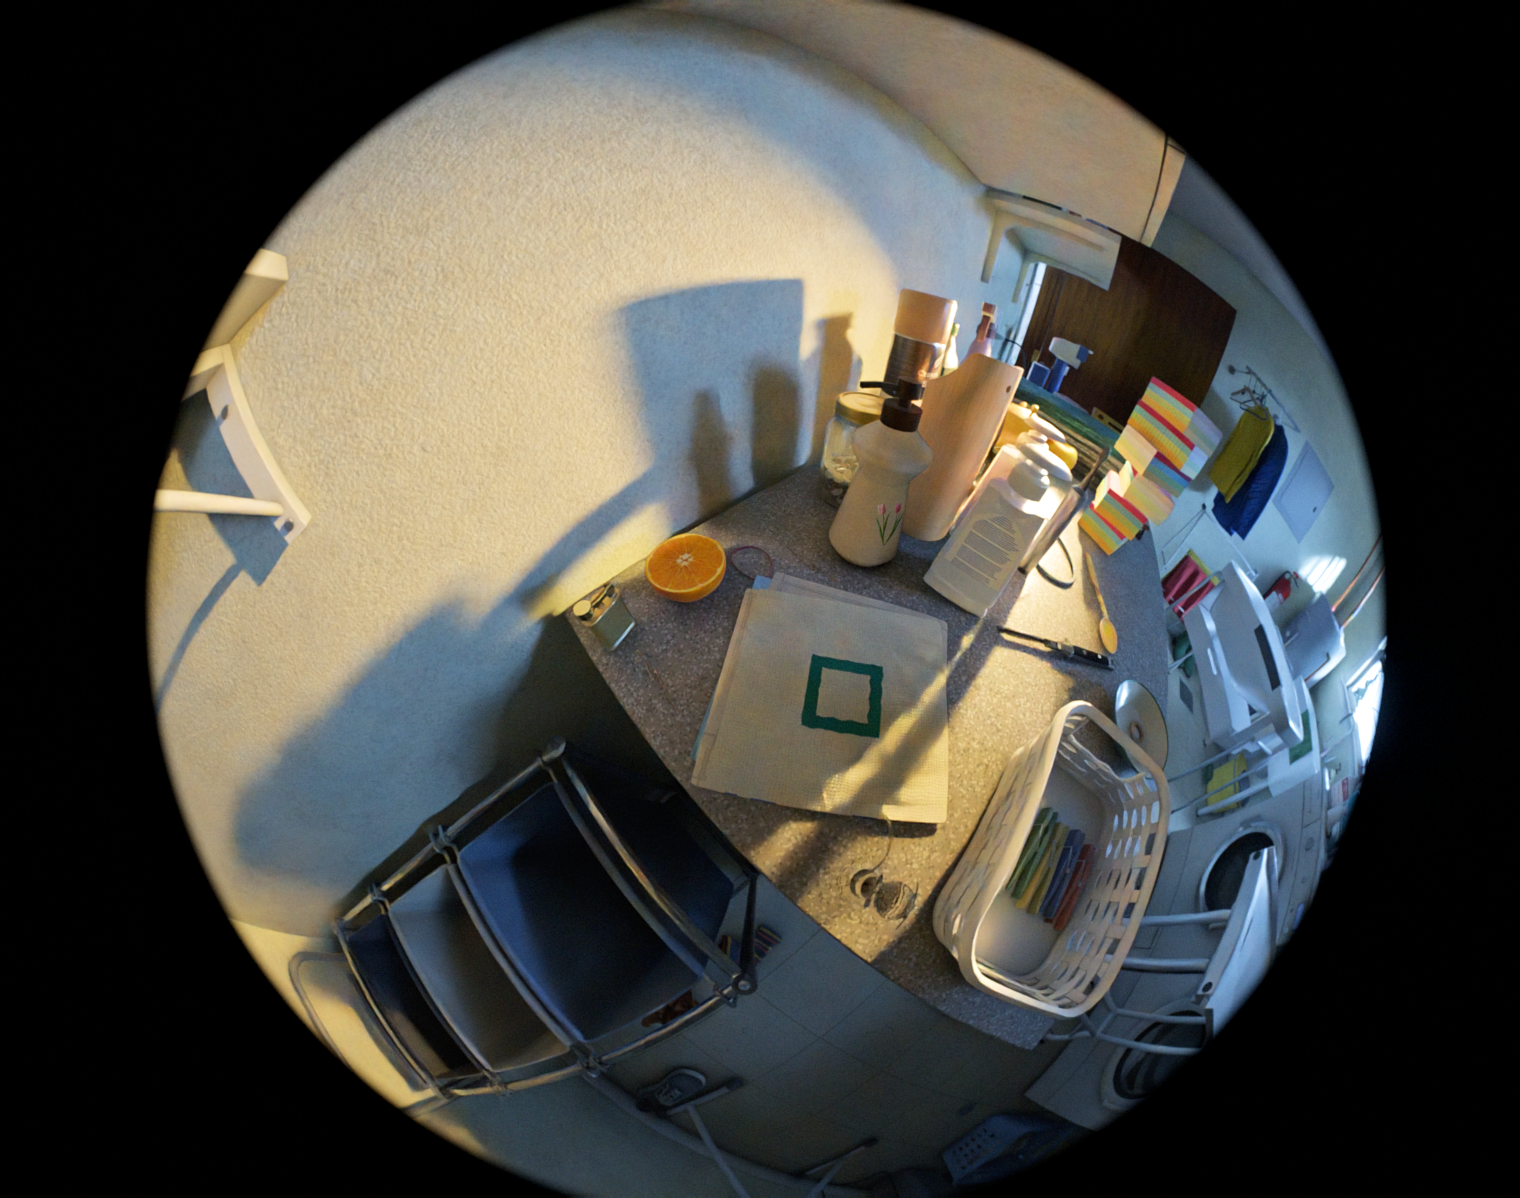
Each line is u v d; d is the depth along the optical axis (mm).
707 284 185
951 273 342
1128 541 392
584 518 256
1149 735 193
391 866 217
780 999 574
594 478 240
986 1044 337
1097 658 246
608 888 515
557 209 82
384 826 198
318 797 107
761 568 314
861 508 269
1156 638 271
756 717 227
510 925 230
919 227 238
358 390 70
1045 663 256
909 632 270
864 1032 476
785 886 165
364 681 150
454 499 161
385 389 85
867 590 301
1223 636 554
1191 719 960
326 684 116
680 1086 301
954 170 163
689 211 129
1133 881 93
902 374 298
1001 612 290
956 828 181
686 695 239
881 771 204
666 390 233
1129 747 142
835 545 312
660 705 234
